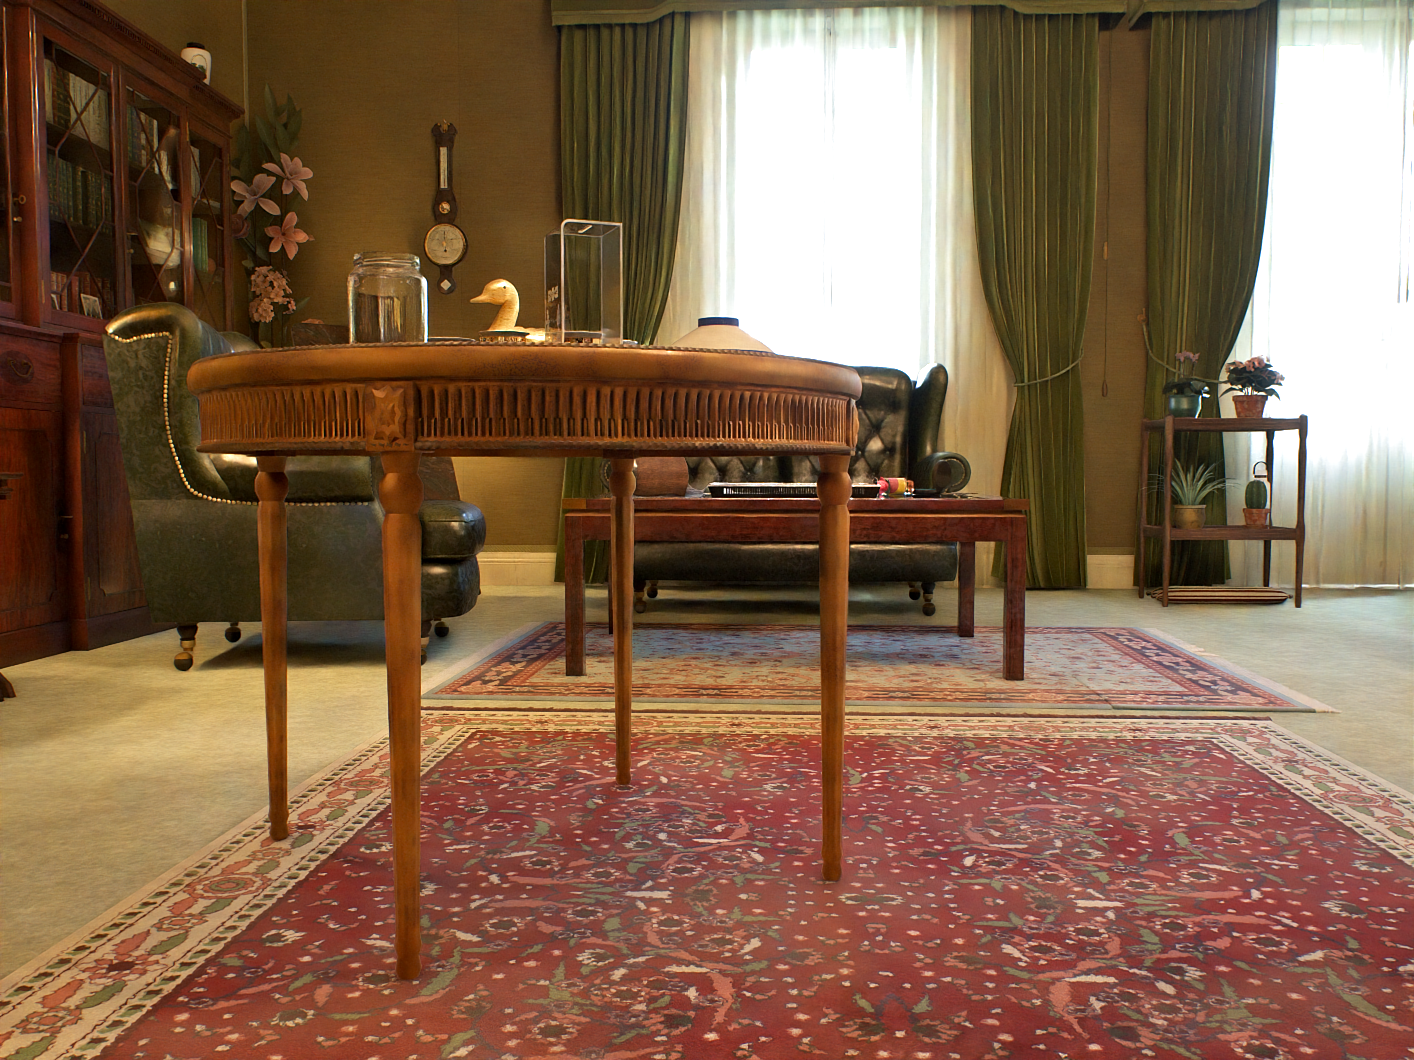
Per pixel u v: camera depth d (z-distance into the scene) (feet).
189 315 10.350
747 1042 3.766
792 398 4.576
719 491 11.059
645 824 6.078
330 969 4.316
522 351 4.010
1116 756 7.518
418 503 4.142
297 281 18.891
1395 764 7.416
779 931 4.671
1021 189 17.551
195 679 10.413
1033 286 17.618
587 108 18.139
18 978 4.239
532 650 11.917
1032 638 12.764
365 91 18.655
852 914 4.849
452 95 18.579
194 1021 3.909
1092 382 18.254
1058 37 17.401
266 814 6.254
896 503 10.176
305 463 10.433
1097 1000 4.064
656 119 18.058
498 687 9.895
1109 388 18.244
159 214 14.987
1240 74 17.295
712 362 4.229
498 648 12.166
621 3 17.607
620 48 17.916
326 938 4.601
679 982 4.207
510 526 18.914
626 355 4.088
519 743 7.874
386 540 4.121
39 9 11.882
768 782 6.894
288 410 4.246
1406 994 4.111
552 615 14.975
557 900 5.007
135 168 13.934
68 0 12.295
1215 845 5.739
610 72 18.046
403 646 4.138
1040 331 17.804
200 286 16.492
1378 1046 3.740
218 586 10.622
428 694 9.587
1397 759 7.544
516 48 18.479
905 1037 3.799
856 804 6.441
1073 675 10.462
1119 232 18.103
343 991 4.134
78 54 12.601
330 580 10.695
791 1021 3.909
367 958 4.413
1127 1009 3.996
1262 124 17.495
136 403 10.465
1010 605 10.182
